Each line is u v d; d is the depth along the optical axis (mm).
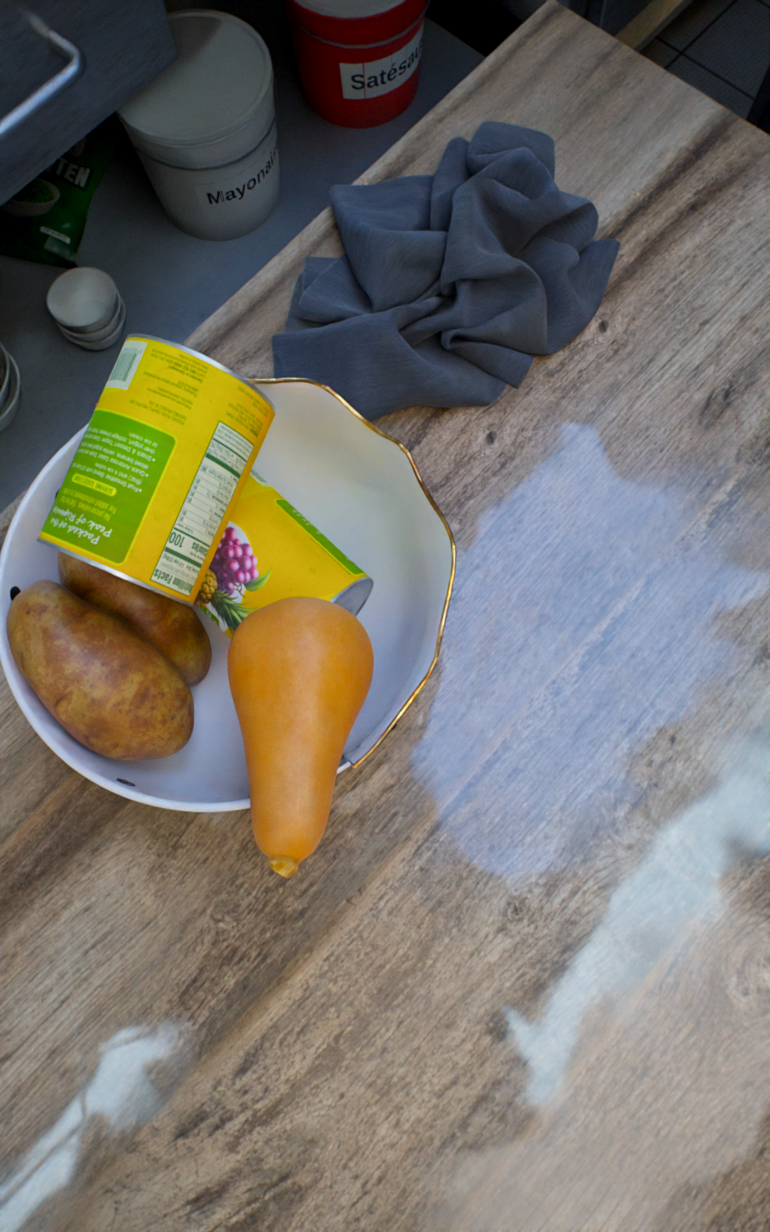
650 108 617
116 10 723
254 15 1487
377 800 492
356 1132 447
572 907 472
